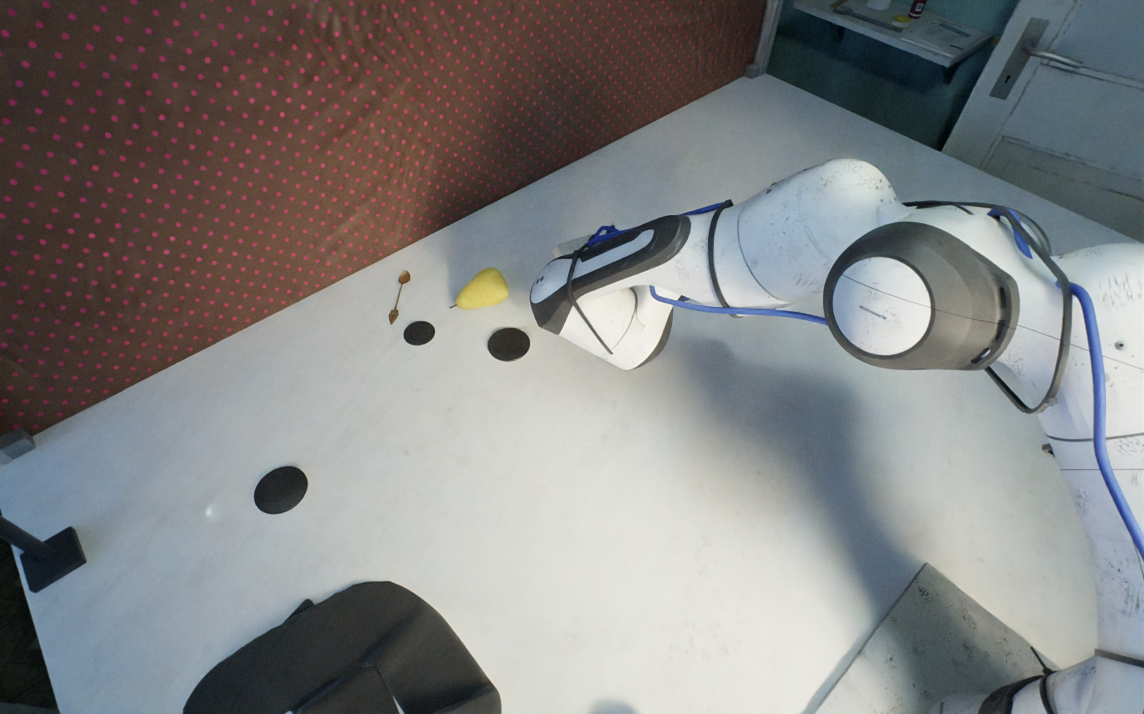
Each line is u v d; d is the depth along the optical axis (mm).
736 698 688
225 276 963
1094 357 358
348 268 1116
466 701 659
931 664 701
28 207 741
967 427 922
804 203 505
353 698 675
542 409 939
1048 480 866
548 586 767
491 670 705
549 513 830
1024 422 929
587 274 679
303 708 653
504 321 1056
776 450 895
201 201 873
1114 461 375
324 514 827
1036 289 395
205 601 753
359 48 900
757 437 909
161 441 898
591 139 1364
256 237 961
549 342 1026
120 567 779
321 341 1024
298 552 793
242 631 731
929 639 719
